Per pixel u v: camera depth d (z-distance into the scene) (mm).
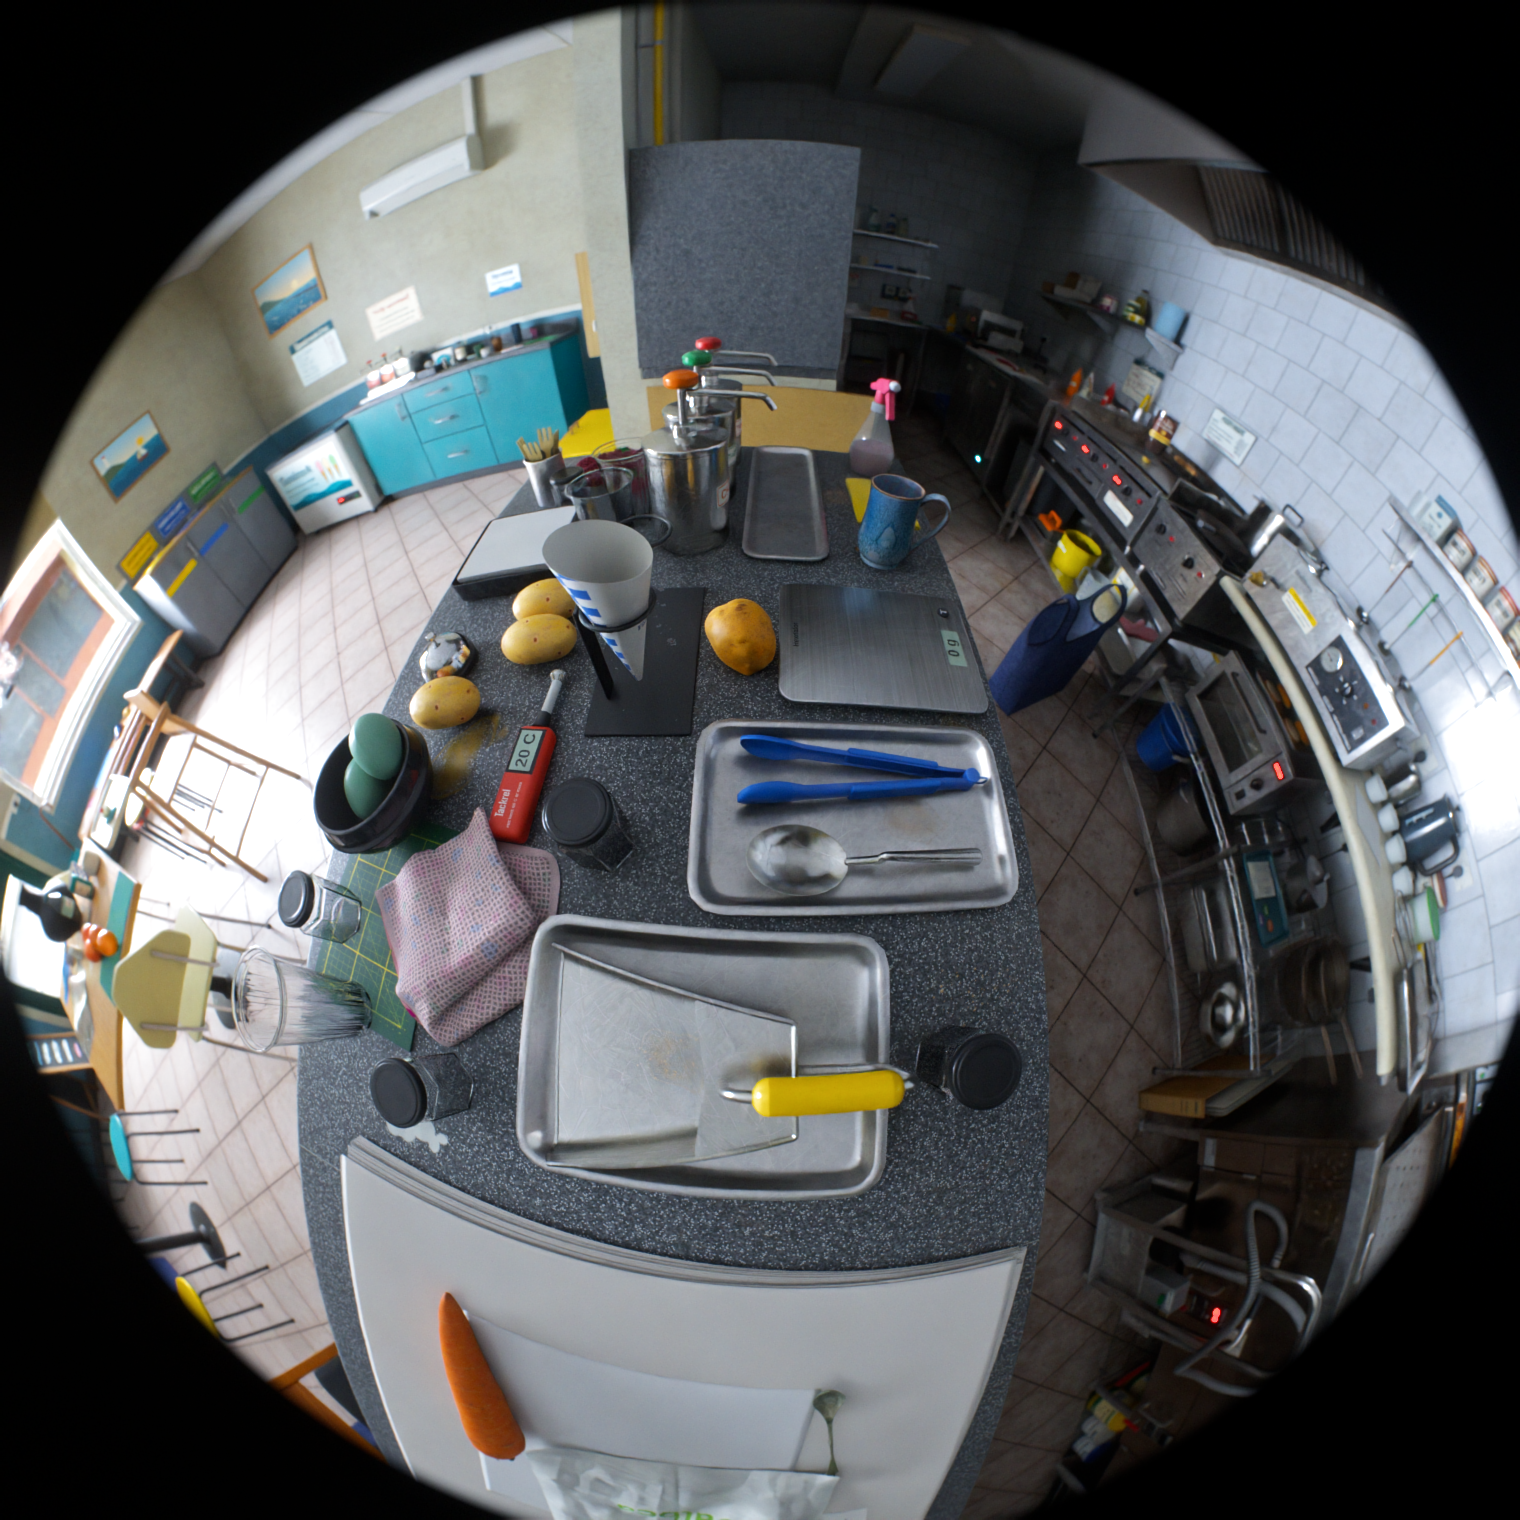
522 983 338
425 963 314
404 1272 166
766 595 574
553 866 395
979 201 1349
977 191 1264
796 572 600
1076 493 1461
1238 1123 542
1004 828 416
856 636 522
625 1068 318
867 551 587
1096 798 1446
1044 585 2020
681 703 483
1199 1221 454
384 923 349
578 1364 150
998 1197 264
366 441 1874
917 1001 357
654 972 361
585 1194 262
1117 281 1040
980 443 2164
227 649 1763
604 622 355
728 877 403
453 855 381
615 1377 147
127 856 954
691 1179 269
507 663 512
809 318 1031
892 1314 198
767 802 422
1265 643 696
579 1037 327
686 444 468
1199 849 1112
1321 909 755
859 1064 294
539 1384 124
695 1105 307
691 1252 243
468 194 749
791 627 524
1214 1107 646
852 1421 122
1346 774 501
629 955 366
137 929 797
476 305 1534
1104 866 1321
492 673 505
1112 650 1546
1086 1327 500
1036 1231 240
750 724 458
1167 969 1138
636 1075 316
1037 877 1303
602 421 1890
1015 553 2137
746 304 989
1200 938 975
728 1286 217
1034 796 1438
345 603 1866
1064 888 1286
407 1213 206
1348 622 433
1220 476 1054
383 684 1575
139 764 521
